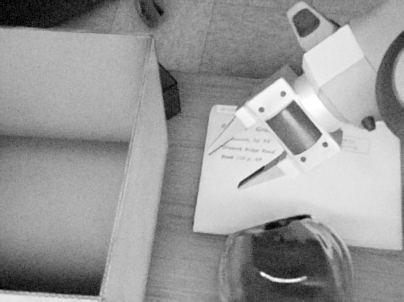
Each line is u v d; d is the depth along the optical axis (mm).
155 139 1102
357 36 656
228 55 2383
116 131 1227
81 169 1223
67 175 1217
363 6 2474
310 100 687
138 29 2460
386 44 644
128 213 933
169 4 2517
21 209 1186
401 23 636
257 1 2508
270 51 2385
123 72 1104
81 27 2475
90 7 2303
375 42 647
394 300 1083
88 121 1212
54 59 1096
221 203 1169
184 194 1194
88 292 1104
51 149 1247
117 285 895
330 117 689
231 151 1222
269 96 700
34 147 1251
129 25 2472
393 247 1117
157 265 1128
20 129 1250
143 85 990
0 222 1175
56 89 1153
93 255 1136
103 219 1170
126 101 1159
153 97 1064
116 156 1234
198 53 2393
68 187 1205
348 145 1219
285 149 717
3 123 1240
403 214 1159
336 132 723
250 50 2391
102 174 1216
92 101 1168
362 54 648
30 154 1243
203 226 1148
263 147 1224
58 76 1127
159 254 1137
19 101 1188
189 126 1267
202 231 1146
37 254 1141
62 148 1247
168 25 2465
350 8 2472
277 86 695
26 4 2266
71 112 1197
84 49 1071
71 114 1202
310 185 1181
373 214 1148
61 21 2275
